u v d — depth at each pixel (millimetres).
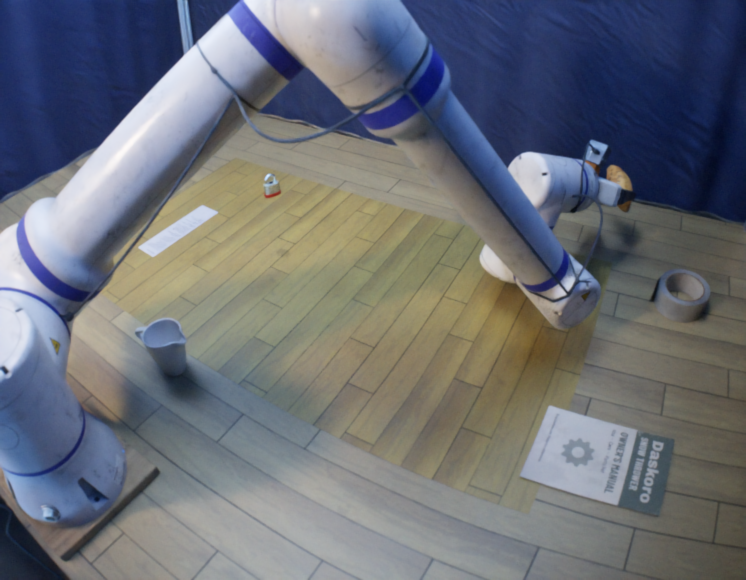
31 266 583
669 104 1125
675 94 1110
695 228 1124
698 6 1013
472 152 609
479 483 623
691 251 1049
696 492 546
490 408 744
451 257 1097
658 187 1211
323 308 967
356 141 1600
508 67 1305
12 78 1270
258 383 798
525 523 557
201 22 1782
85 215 602
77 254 610
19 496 483
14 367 444
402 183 1377
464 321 925
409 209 1268
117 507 548
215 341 880
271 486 623
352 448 688
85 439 545
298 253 1120
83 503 509
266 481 630
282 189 1358
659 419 679
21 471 461
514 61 1294
